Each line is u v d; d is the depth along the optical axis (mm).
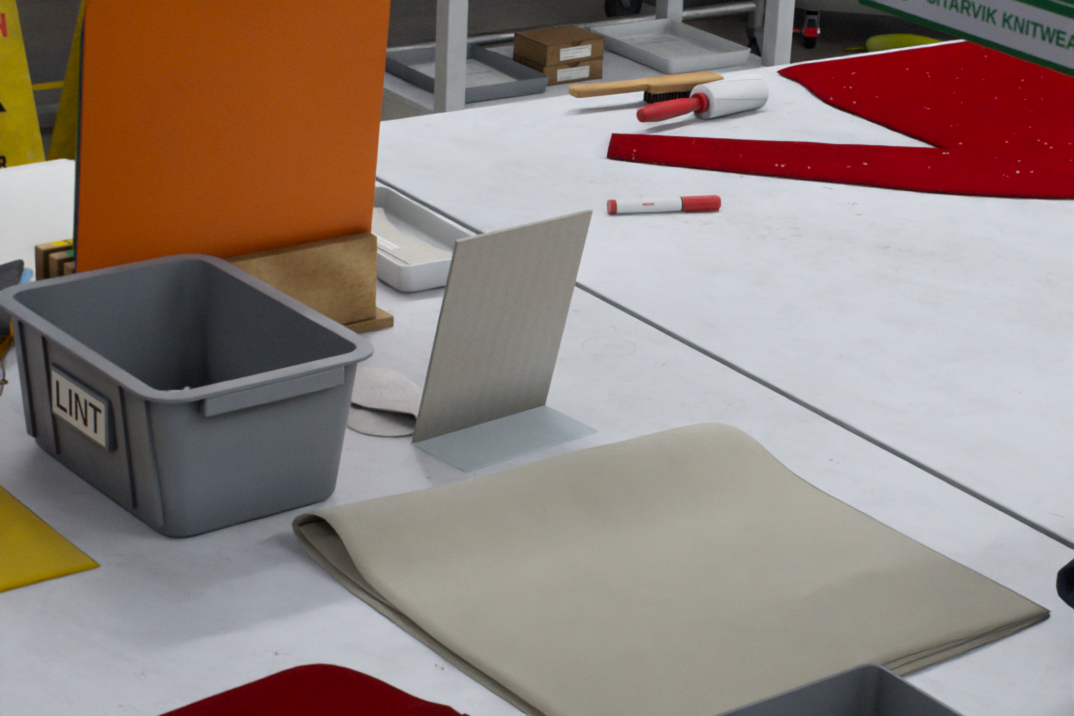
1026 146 3323
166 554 2083
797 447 2374
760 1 6882
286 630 1975
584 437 2363
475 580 2060
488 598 2031
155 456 2073
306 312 2227
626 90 3384
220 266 2321
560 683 1909
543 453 2323
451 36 5563
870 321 2701
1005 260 2917
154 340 2331
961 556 2179
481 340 2305
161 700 1862
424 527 2102
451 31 5559
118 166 2342
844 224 3000
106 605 1993
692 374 2527
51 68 6633
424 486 2239
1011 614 2069
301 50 2421
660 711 1880
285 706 1463
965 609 2068
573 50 5916
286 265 2489
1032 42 1086
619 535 2160
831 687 1862
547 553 2118
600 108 3390
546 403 2433
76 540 2095
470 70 5965
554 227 2291
